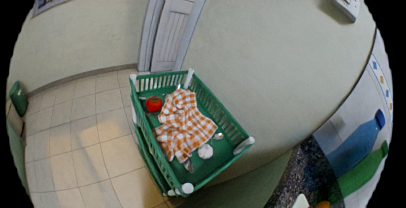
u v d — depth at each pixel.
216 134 0.483
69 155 0.542
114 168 0.709
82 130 0.751
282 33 0.258
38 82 0.490
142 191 0.687
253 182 0.310
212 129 0.477
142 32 1.196
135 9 0.988
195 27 0.530
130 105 1.171
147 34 1.233
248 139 0.388
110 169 0.688
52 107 0.641
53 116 0.607
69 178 0.423
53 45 0.492
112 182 0.628
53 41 0.463
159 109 0.446
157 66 1.654
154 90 0.528
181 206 0.558
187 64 0.649
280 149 0.343
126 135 0.943
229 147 0.467
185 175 0.336
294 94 0.282
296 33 0.225
